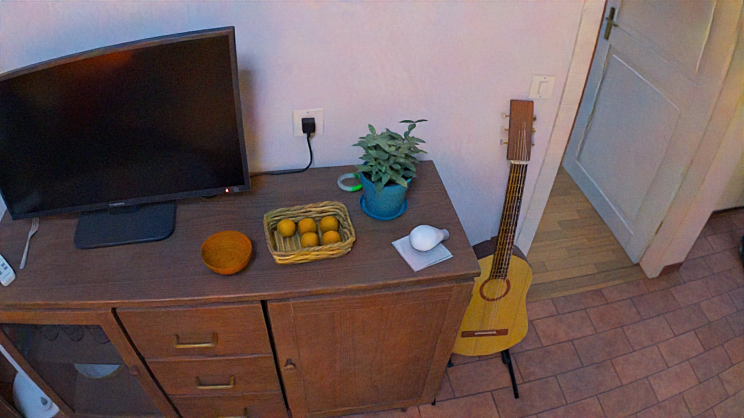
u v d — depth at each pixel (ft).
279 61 3.768
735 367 5.823
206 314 3.333
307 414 4.752
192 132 3.348
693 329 6.498
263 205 4.027
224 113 3.321
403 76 4.086
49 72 2.657
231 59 3.063
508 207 4.702
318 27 3.636
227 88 3.197
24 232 3.516
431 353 4.320
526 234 5.775
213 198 4.054
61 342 3.908
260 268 3.499
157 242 3.605
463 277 3.624
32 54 3.090
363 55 3.882
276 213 3.726
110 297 3.134
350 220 3.688
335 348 3.955
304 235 3.568
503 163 4.973
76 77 2.764
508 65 4.182
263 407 4.492
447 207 4.151
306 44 3.716
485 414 5.514
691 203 6.219
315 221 3.862
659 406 5.458
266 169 4.464
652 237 7.201
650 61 6.532
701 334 6.402
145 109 3.110
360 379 4.418
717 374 5.774
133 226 3.645
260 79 3.841
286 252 3.383
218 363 3.804
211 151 3.501
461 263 3.664
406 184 3.672
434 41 3.905
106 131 3.119
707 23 5.107
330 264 3.580
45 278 3.167
